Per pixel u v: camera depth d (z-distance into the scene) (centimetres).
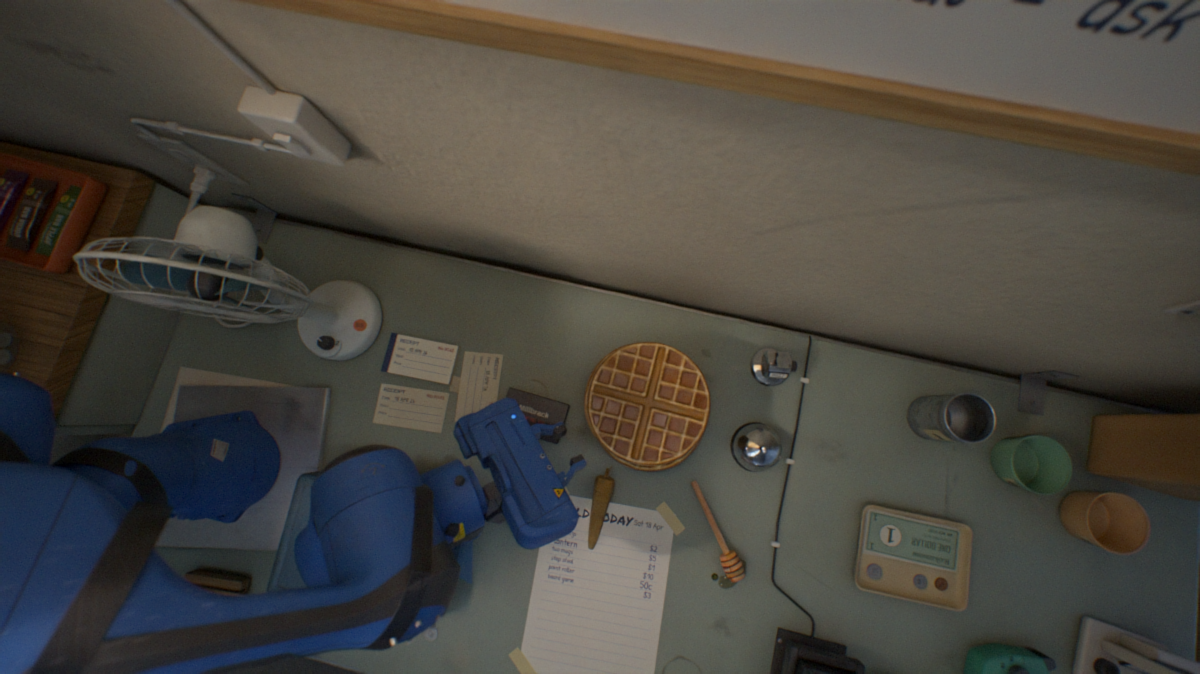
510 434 60.4
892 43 23.4
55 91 56.2
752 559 74.2
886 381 77.9
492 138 43.2
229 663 29.7
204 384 82.3
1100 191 31.5
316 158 49.9
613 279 79.2
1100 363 64.0
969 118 26.0
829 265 53.3
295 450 78.6
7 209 77.0
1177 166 25.9
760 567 73.9
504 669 72.9
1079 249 38.7
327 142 47.3
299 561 44.9
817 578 73.3
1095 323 51.9
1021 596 71.8
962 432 72.3
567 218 57.7
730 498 75.8
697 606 73.3
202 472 65.8
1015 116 25.1
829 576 73.3
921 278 51.0
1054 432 75.6
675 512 75.8
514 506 53.5
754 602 73.1
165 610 27.1
